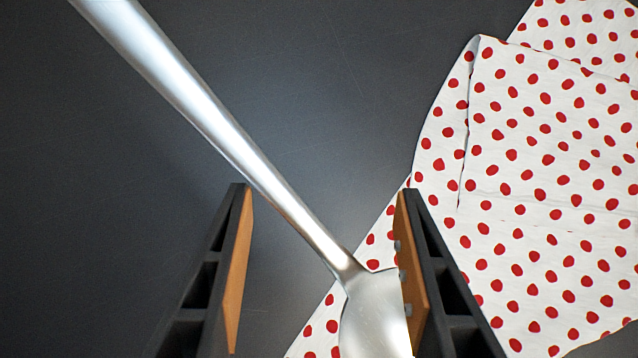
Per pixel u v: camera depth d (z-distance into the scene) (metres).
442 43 0.392
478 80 0.382
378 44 0.388
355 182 0.370
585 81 0.381
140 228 0.354
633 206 0.367
